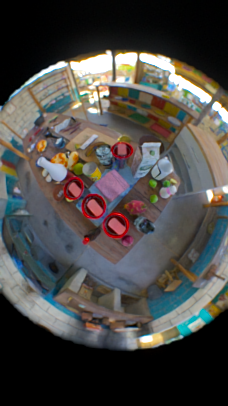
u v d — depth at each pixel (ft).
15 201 3.002
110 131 1.757
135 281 3.870
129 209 1.381
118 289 3.644
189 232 4.267
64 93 2.820
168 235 4.244
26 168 4.560
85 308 1.474
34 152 1.696
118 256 1.458
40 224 4.123
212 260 1.585
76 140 1.638
